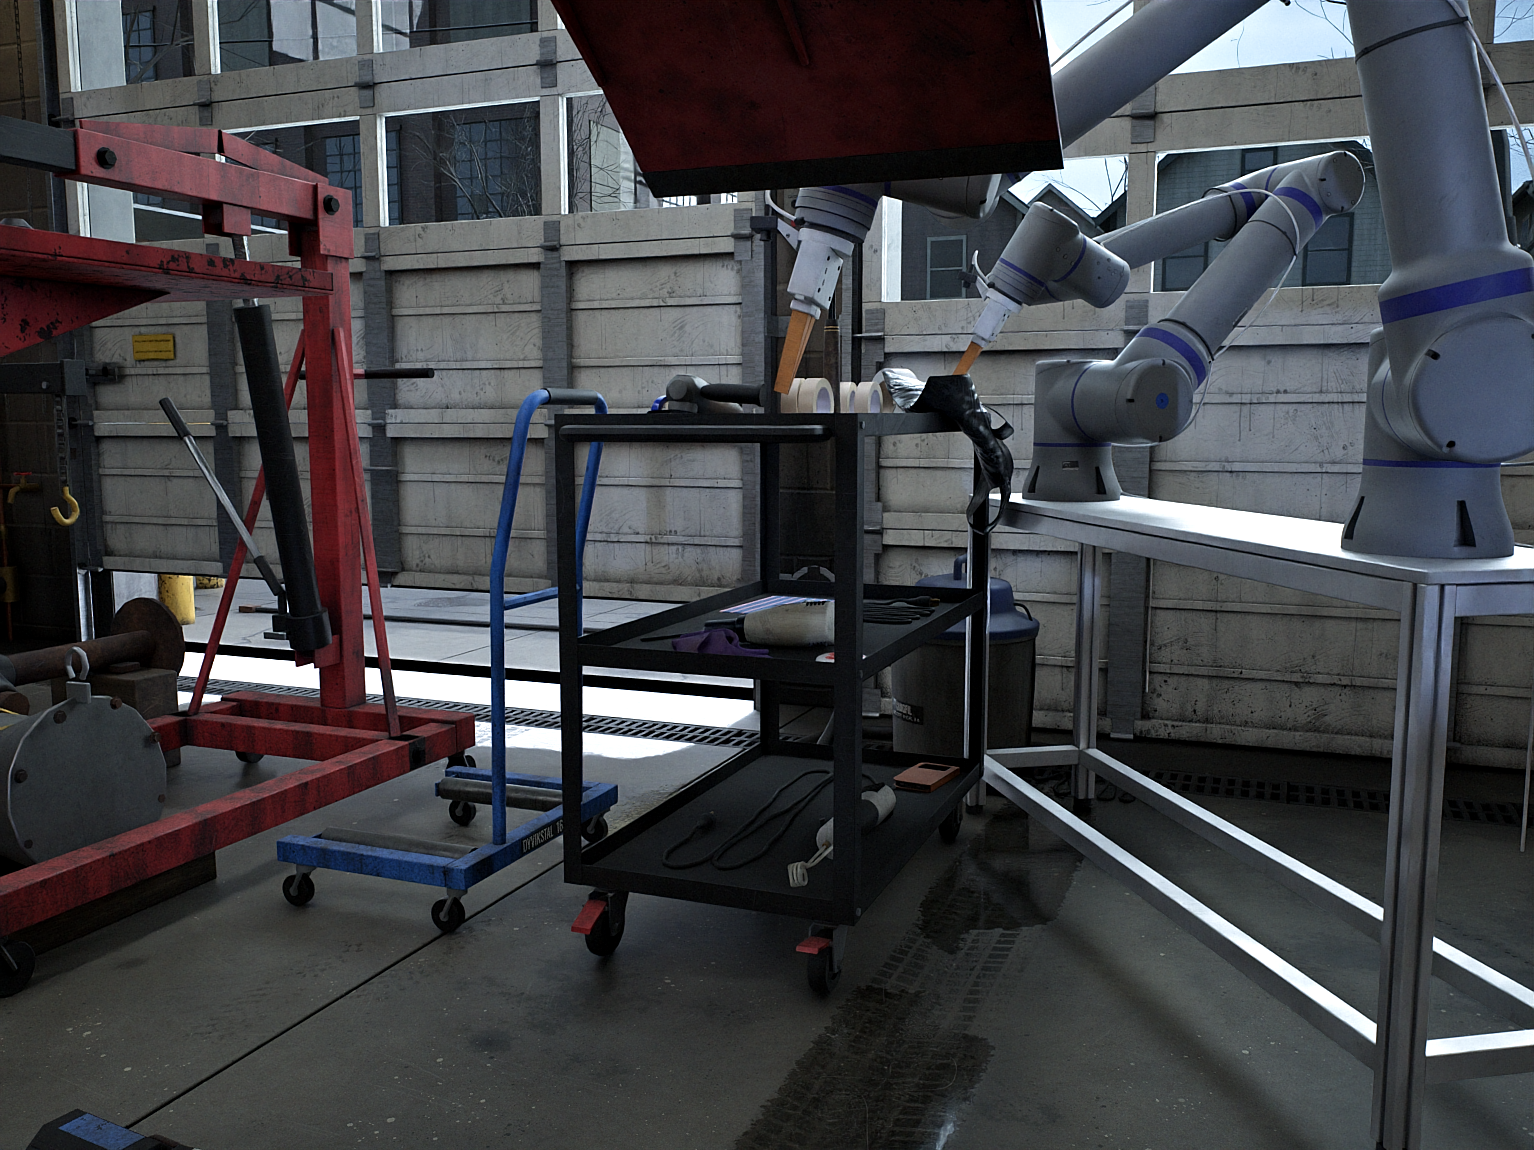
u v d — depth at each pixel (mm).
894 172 1465
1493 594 1501
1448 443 1458
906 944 2241
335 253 3092
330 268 3089
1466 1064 1573
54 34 4829
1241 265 2554
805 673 1973
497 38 4130
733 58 1381
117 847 2217
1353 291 3303
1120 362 2519
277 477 2990
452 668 4690
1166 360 2466
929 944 2241
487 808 3021
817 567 3992
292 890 2408
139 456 4942
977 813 2965
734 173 1523
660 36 1379
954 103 1365
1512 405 1409
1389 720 3418
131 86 4708
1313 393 3390
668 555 4152
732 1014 1981
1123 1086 1767
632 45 1397
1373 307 3290
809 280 1624
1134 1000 2025
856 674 1944
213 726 3140
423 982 2095
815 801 2619
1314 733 3476
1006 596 3152
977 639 2788
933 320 3713
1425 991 1547
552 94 4082
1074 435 2649
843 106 1402
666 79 1426
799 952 2209
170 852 2309
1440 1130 1657
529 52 4094
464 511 4422
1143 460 3542
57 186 4896
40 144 2379
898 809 2565
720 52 1378
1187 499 3543
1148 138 3440
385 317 4412
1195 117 3394
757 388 2089
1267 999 2028
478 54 4163
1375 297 3286
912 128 1406
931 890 2495
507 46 4121
